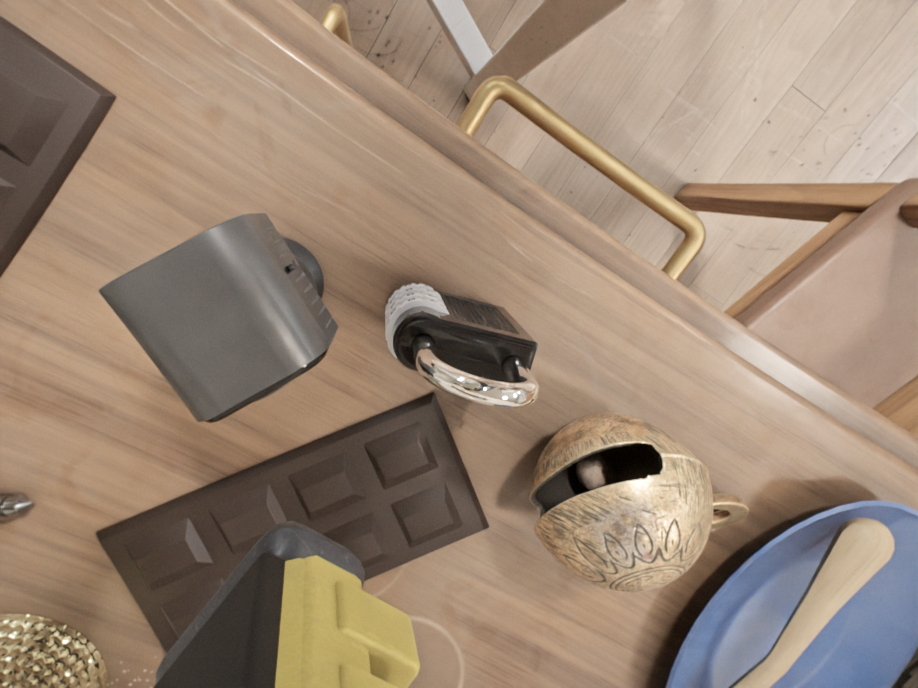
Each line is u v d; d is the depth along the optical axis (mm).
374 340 221
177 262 132
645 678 272
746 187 867
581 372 233
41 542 226
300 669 54
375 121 202
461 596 252
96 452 220
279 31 203
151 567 225
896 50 1023
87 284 205
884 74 1030
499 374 175
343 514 233
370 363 223
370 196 208
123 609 236
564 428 218
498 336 174
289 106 198
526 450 239
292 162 202
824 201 707
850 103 1035
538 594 256
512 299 223
